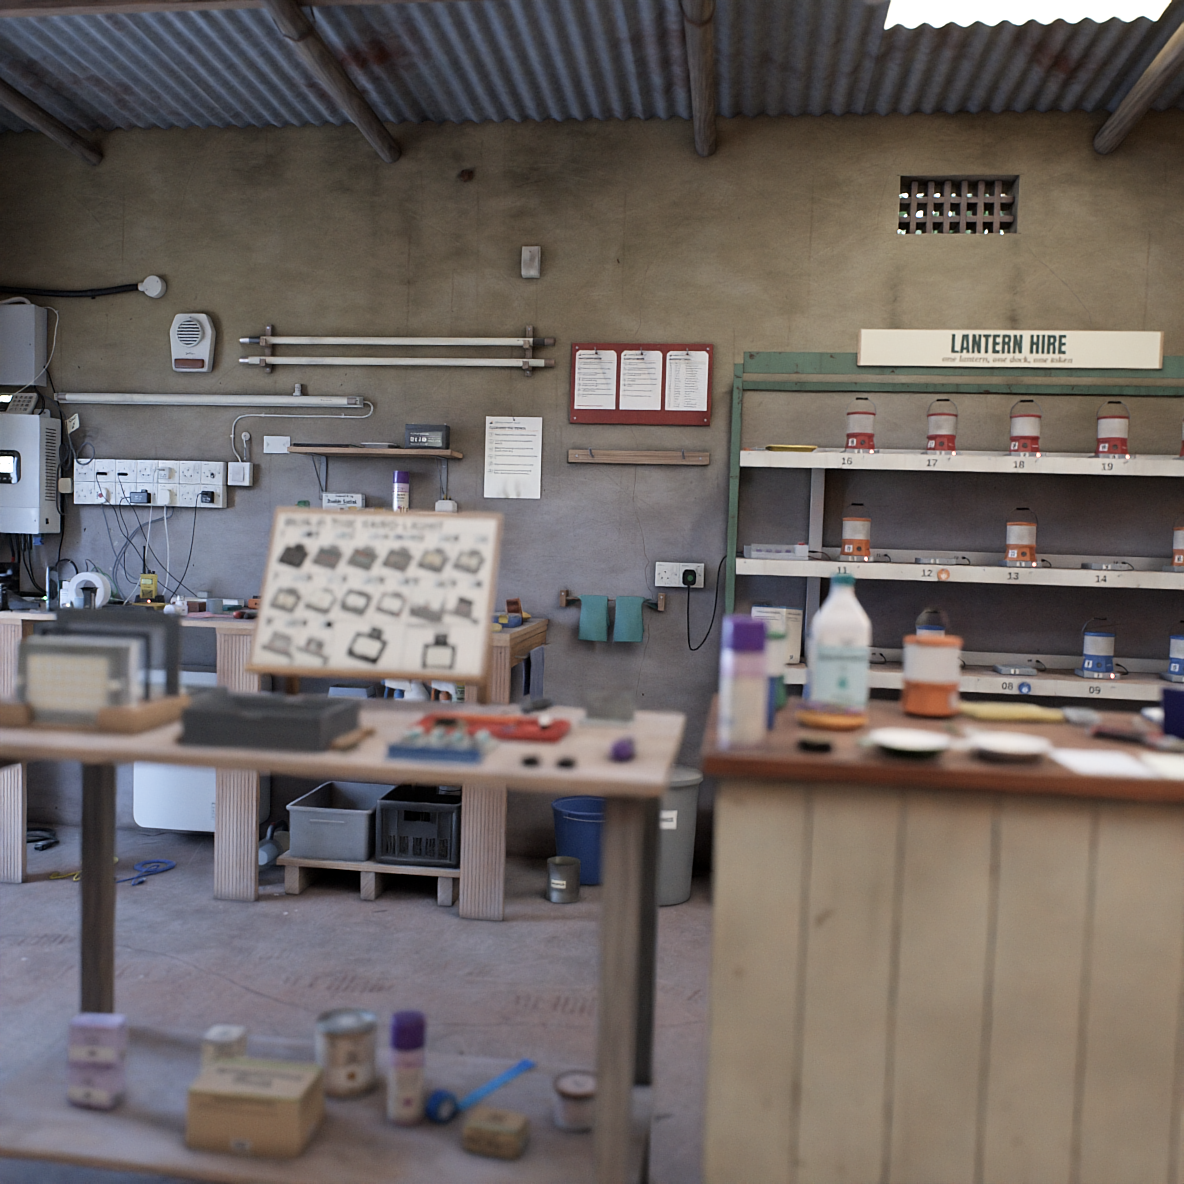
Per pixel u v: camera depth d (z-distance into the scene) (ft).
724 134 13.027
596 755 5.423
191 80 12.553
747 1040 4.984
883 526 13.007
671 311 13.210
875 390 12.915
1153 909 4.725
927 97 12.371
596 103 12.764
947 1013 4.861
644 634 13.439
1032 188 12.604
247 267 13.874
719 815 4.951
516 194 13.385
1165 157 12.401
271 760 5.121
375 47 11.690
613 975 5.078
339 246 13.705
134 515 14.236
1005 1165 4.860
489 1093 6.570
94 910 7.144
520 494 13.542
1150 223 12.457
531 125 13.321
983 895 4.816
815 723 5.589
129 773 14.423
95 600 12.701
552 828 13.712
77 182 14.116
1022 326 12.691
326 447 13.239
